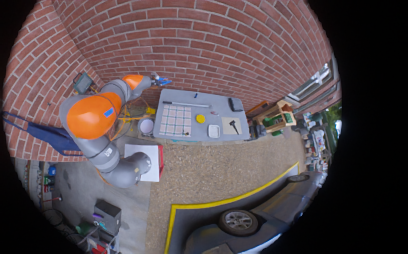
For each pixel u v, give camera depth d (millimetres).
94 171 934
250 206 526
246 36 351
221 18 311
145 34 482
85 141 169
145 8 308
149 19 381
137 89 492
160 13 344
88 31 357
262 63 472
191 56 636
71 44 370
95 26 342
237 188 837
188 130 765
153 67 791
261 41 322
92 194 658
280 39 214
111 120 192
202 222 548
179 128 774
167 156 1248
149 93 1243
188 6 290
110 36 460
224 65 643
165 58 685
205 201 797
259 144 1229
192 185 977
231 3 205
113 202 686
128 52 626
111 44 531
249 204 562
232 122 795
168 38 512
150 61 725
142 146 732
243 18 254
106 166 201
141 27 429
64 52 330
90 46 495
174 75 872
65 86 443
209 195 852
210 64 671
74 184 627
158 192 912
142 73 875
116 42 521
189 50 587
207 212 662
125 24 393
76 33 322
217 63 644
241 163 1088
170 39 518
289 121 597
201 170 1111
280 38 209
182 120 816
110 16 310
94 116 138
